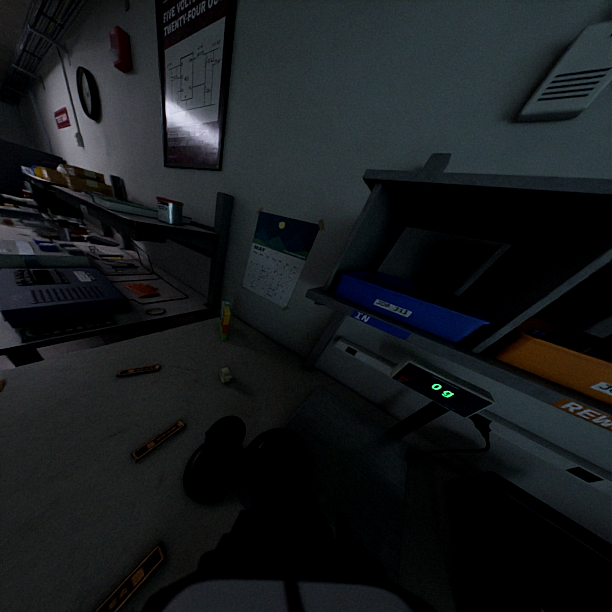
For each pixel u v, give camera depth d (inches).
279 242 26.88
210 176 31.31
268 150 23.64
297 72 19.14
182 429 16.71
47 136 89.22
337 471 15.31
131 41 32.98
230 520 12.37
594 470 14.34
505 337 8.07
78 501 11.60
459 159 14.39
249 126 24.22
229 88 24.29
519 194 6.34
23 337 21.52
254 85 22.21
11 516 10.55
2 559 9.35
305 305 27.53
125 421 16.23
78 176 43.14
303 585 2.86
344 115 17.87
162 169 39.29
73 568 9.57
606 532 15.74
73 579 9.31
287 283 28.28
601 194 5.21
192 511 12.34
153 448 14.75
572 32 10.50
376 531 12.54
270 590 2.75
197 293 44.49
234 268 34.86
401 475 16.20
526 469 17.70
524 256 10.23
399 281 17.52
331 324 23.10
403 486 15.45
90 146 60.08
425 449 20.61
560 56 10.90
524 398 16.28
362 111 16.99
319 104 18.83
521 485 18.31
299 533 4.18
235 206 29.96
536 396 6.90
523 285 8.26
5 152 71.73
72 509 11.27
